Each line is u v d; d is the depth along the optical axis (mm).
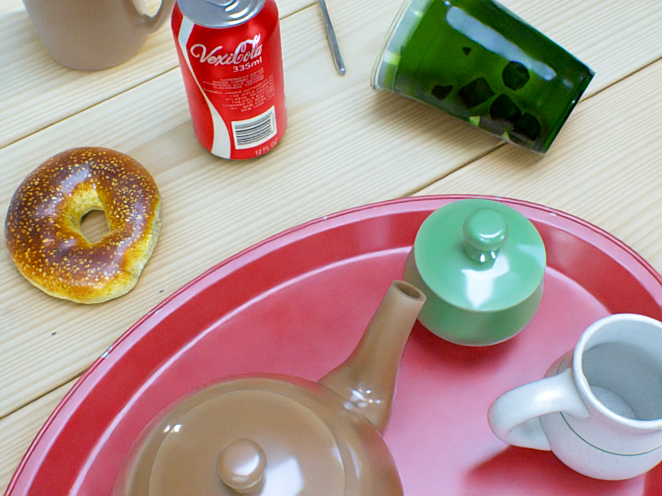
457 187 576
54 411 480
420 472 480
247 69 510
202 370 512
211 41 493
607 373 487
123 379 500
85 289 521
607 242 532
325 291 537
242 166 587
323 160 589
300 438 371
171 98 617
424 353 515
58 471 474
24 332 527
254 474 340
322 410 395
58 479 473
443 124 603
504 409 421
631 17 651
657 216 563
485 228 451
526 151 590
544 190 574
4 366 516
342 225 542
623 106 609
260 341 520
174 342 516
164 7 594
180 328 516
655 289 516
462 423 494
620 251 529
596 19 651
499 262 468
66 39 601
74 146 597
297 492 358
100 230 563
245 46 497
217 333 523
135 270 535
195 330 521
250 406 381
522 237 478
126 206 541
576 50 636
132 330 505
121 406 499
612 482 476
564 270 539
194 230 562
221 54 496
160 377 509
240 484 340
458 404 499
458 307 463
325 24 644
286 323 526
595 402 405
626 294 522
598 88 619
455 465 482
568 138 595
